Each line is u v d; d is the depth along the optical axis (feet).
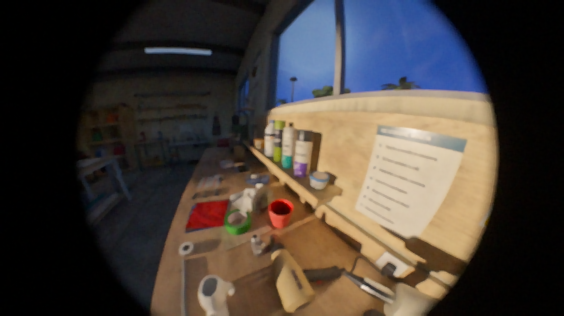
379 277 0.685
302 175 1.483
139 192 4.469
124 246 1.655
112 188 3.745
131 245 1.841
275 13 2.197
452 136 0.380
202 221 1.316
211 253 0.929
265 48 2.990
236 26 3.731
